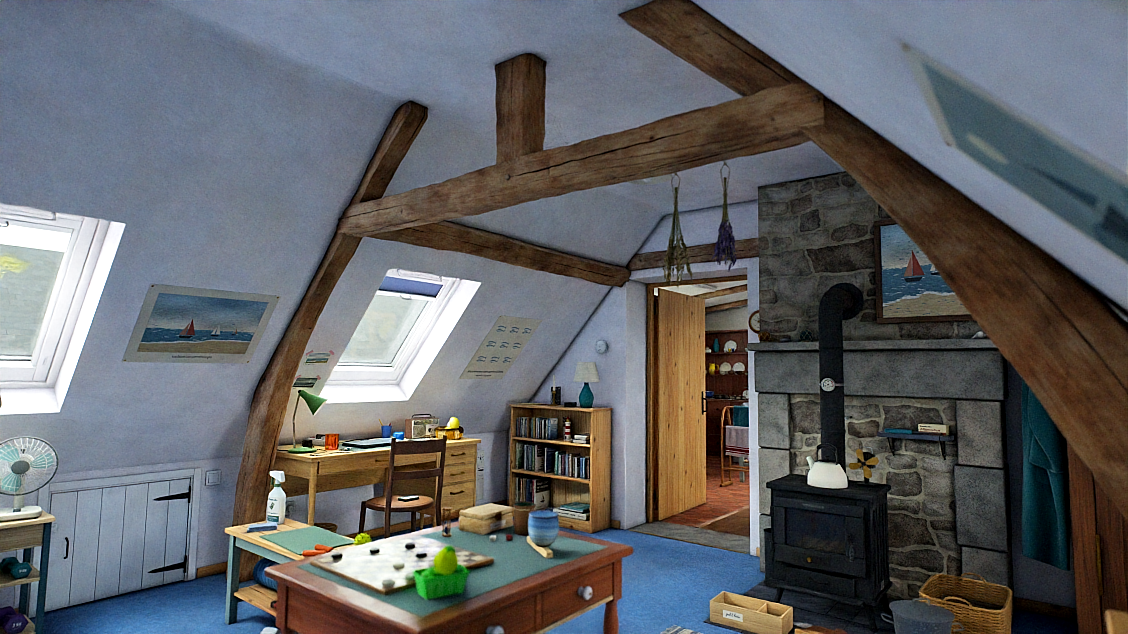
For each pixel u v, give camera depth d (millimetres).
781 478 3525
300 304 3399
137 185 2516
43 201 2360
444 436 3746
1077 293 1352
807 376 3844
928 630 2573
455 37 2348
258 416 3576
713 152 1938
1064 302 1362
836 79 1348
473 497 4495
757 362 4047
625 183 4132
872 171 1623
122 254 2663
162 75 2315
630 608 3312
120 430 3258
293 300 3357
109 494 3378
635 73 2610
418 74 2646
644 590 3588
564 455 5126
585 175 2220
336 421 4252
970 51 627
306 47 2437
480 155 3451
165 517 3583
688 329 5832
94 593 3313
